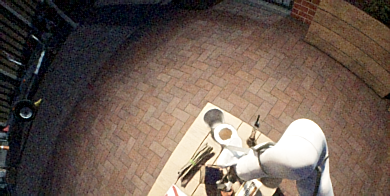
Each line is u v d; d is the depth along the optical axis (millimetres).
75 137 1634
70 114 1653
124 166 1484
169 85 1347
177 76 1326
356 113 1040
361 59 789
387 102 932
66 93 1677
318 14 692
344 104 1061
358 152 1076
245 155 314
